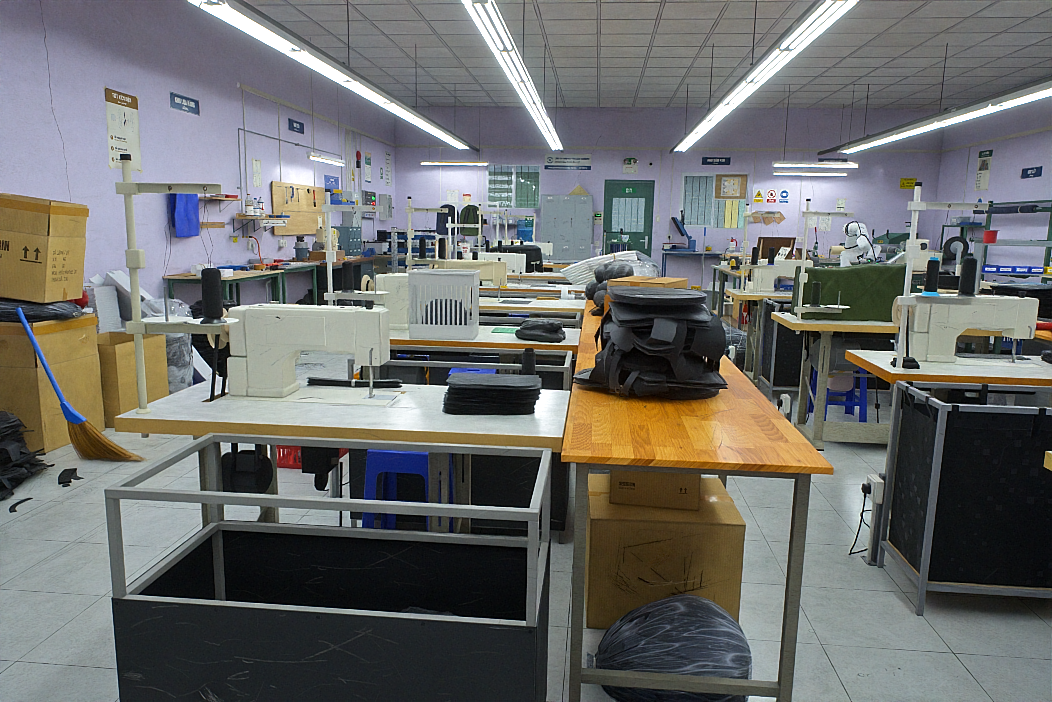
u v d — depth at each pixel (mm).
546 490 1903
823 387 4493
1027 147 10453
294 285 9548
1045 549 2535
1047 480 2494
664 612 2173
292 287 9487
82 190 5574
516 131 13700
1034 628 2525
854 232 6365
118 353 4619
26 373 4093
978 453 2501
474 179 13917
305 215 9731
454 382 2151
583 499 1843
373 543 1994
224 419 2037
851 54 9060
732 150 13375
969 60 9276
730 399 2388
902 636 2460
